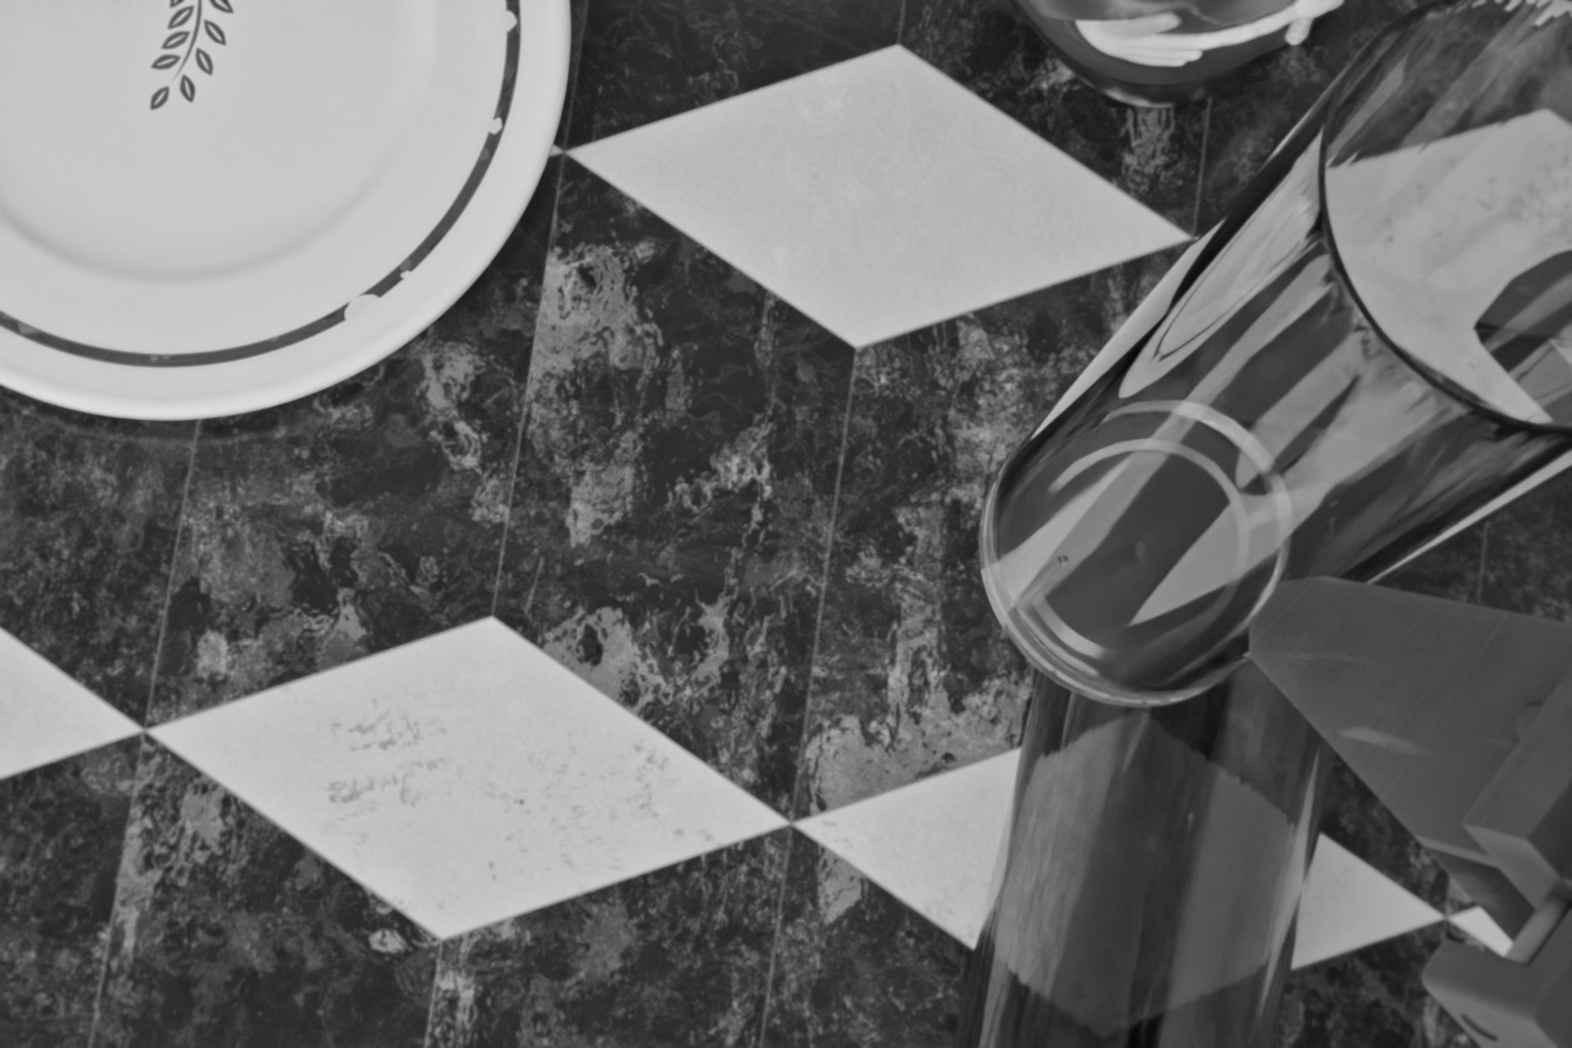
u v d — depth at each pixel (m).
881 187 0.765
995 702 0.743
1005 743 0.741
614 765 0.741
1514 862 0.430
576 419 0.755
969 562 0.749
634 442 0.754
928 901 0.735
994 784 0.739
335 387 0.757
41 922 0.735
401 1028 0.731
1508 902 0.461
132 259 0.753
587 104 0.769
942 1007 0.731
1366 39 0.770
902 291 0.760
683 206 0.764
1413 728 0.462
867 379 0.756
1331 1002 0.730
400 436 0.755
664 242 0.763
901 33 0.771
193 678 0.745
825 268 0.761
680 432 0.754
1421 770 0.455
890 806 0.739
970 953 0.733
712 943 0.733
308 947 0.734
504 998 0.732
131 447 0.755
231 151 0.758
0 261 0.749
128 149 0.758
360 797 0.740
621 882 0.736
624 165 0.766
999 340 0.758
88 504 0.752
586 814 0.739
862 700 0.743
